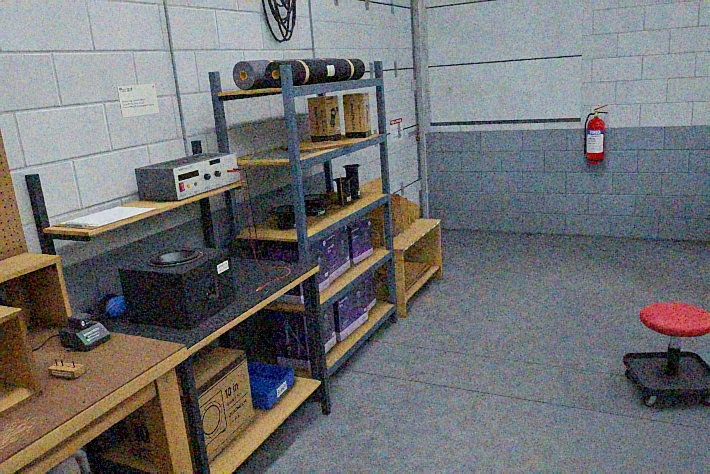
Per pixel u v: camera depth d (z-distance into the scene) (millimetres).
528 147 5688
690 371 2977
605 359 3351
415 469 2560
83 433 1631
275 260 3103
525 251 5347
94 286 2458
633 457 2520
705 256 4858
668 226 5337
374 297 4028
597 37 5172
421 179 6142
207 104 3028
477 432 2783
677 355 2900
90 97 2391
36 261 2014
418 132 5945
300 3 3765
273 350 3471
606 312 3958
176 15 2796
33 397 1644
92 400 1615
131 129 2591
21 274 1933
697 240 5264
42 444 1467
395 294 4013
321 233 3048
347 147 3259
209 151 3061
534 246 5469
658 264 4763
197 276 2203
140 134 2639
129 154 2589
